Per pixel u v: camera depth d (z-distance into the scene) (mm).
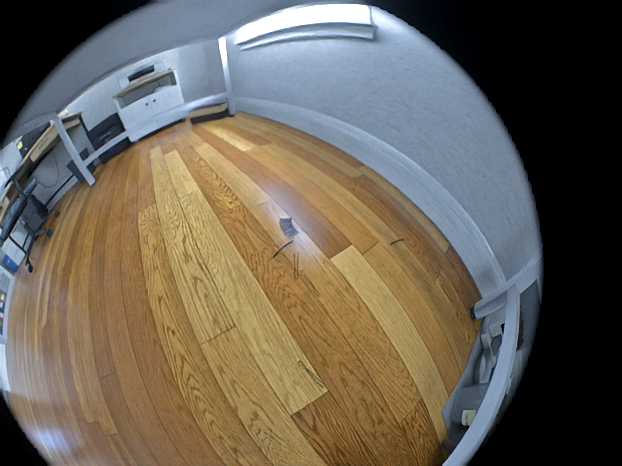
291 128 803
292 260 383
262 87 765
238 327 323
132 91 787
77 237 537
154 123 1036
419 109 219
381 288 332
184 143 821
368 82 298
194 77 1051
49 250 561
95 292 382
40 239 705
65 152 768
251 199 489
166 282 380
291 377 271
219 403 254
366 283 342
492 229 167
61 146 670
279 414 239
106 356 293
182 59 776
